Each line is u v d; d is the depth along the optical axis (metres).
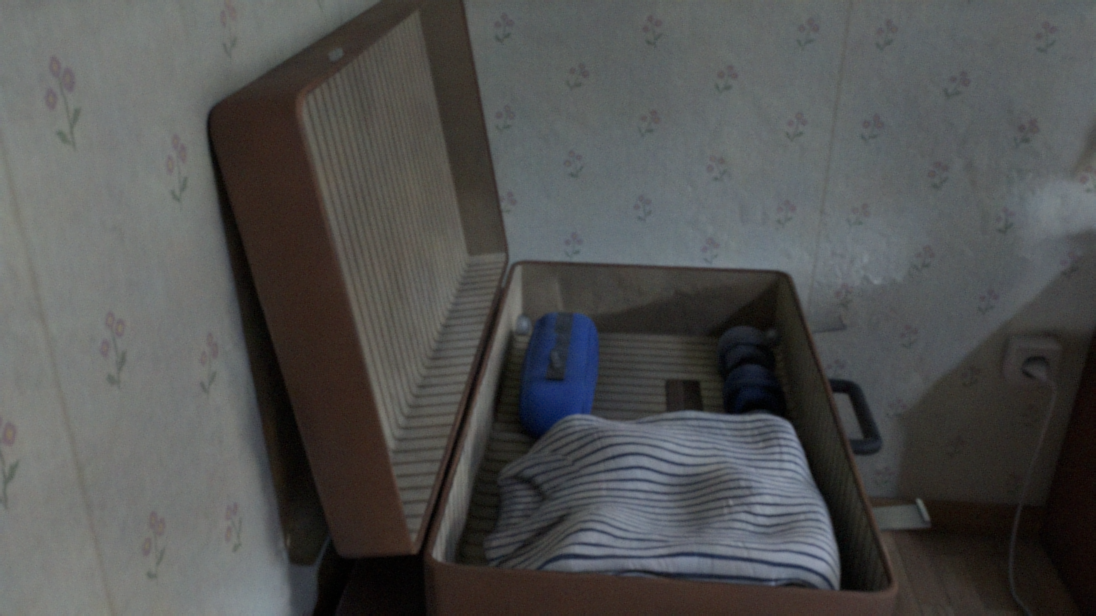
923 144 1.432
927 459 1.656
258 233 0.653
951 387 1.594
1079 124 1.398
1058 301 1.514
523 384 1.082
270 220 0.648
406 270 1.021
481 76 1.455
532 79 1.449
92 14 0.494
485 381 1.047
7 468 0.441
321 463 0.729
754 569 0.771
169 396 0.598
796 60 1.400
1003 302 1.523
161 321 0.583
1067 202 1.447
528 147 1.494
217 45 0.645
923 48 1.375
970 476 1.662
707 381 1.220
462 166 1.259
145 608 0.579
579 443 0.932
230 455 0.698
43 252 0.461
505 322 1.207
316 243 0.652
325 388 0.700
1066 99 1.385
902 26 1.366
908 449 1.651
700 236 1.527
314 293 0.668
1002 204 1.458
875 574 0.782
